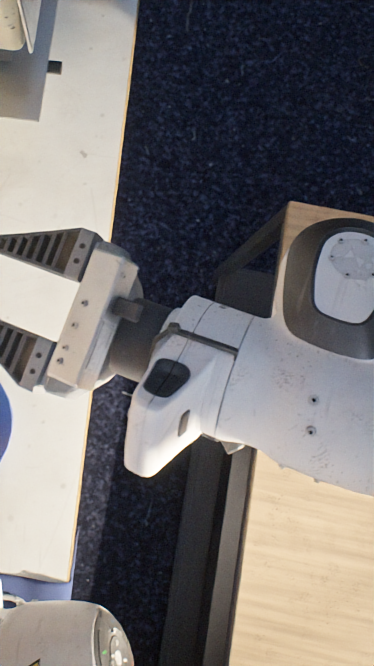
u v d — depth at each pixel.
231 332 0.431
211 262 1.710
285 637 0.850
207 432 0.440
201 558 1.403
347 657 0.844
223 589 1.297
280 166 1.775
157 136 1.796
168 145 1.790
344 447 0.390
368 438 0.386
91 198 0.822
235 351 0.416
